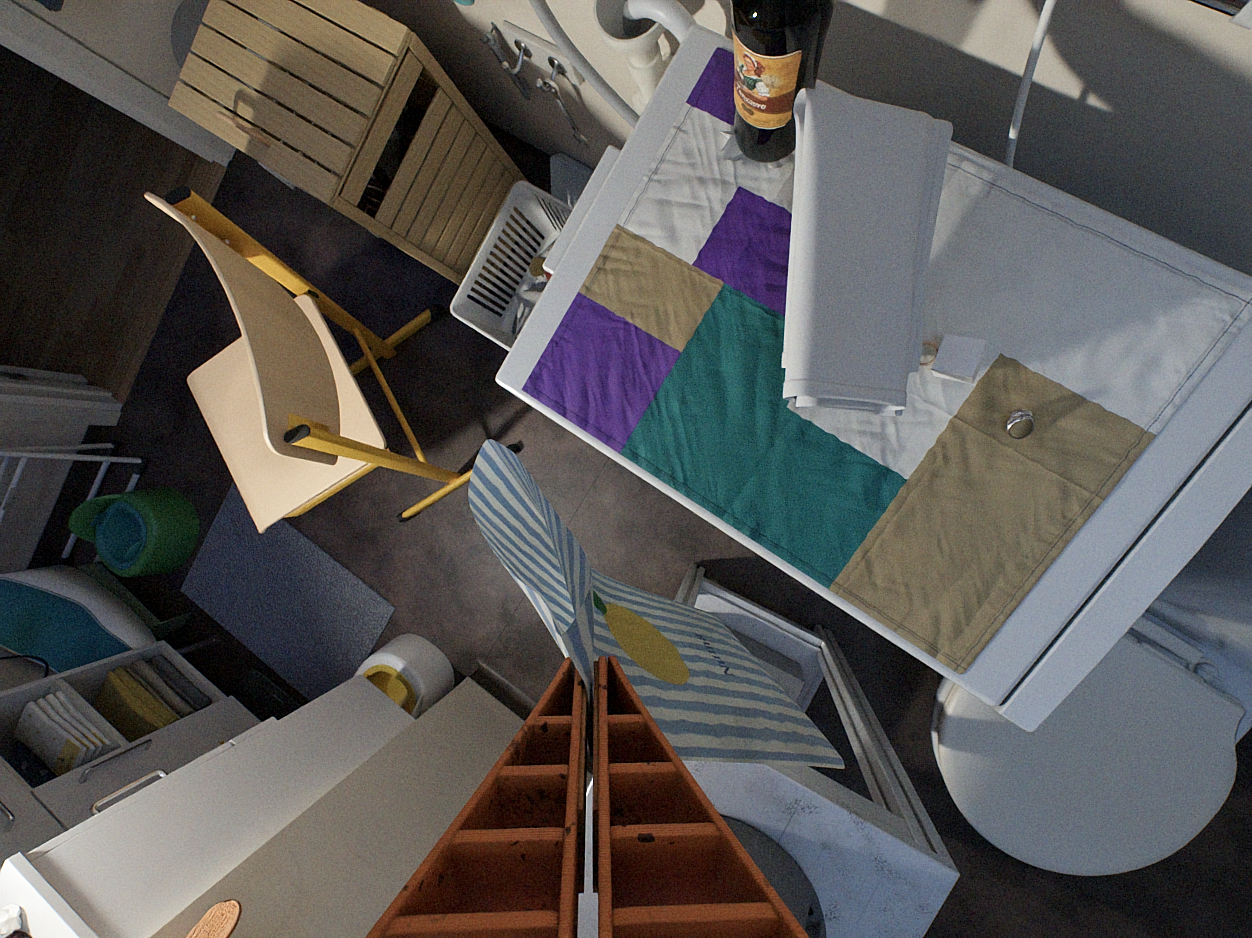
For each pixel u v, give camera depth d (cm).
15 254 188.9
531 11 78.3
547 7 61.2
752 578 132.4
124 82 135.0
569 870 7.5
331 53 87.1
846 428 46.6
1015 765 80.6
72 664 159.4
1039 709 44.0
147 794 83.0
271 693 165.8
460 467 150.5
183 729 137.6
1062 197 42.3
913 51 48.2
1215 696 74.5
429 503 149.1
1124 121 43.2
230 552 169.9
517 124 127.0
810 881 56.1
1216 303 40.1
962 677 45.2
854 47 51.5
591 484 141.5
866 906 54.9
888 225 38.4
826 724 129.5
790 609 130.5
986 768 81.7
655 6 53.2
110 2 126.2
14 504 154.6
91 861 72.4
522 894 8.4
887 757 72.8
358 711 118.6
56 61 124.1
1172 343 40.9
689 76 48.8
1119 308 41.6
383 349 147.2
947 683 87.2
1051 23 39.5
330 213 157.6
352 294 156.8
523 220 128.9
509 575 148.1
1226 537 63.0
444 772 112.6
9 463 161.4
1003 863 121.4
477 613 150.8
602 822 8.2
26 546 179.0
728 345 48.7
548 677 146.4
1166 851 76.7
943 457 44.7
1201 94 38.2
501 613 149.1
